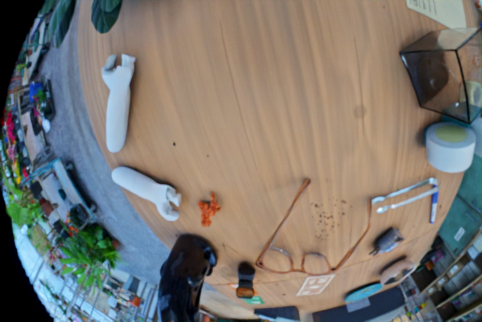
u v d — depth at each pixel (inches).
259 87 5.69
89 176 41.93
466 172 32.65
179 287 5.34
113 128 4.46
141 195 5.90
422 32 4.91
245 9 4.37
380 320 15.84
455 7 3.88
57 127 27.76
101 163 40.62
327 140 6.84
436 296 45.19
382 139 7.08
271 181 7.43
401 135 7.10
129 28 3.65
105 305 70.90
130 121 5.44
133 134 5.71
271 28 4.81
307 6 4.51
